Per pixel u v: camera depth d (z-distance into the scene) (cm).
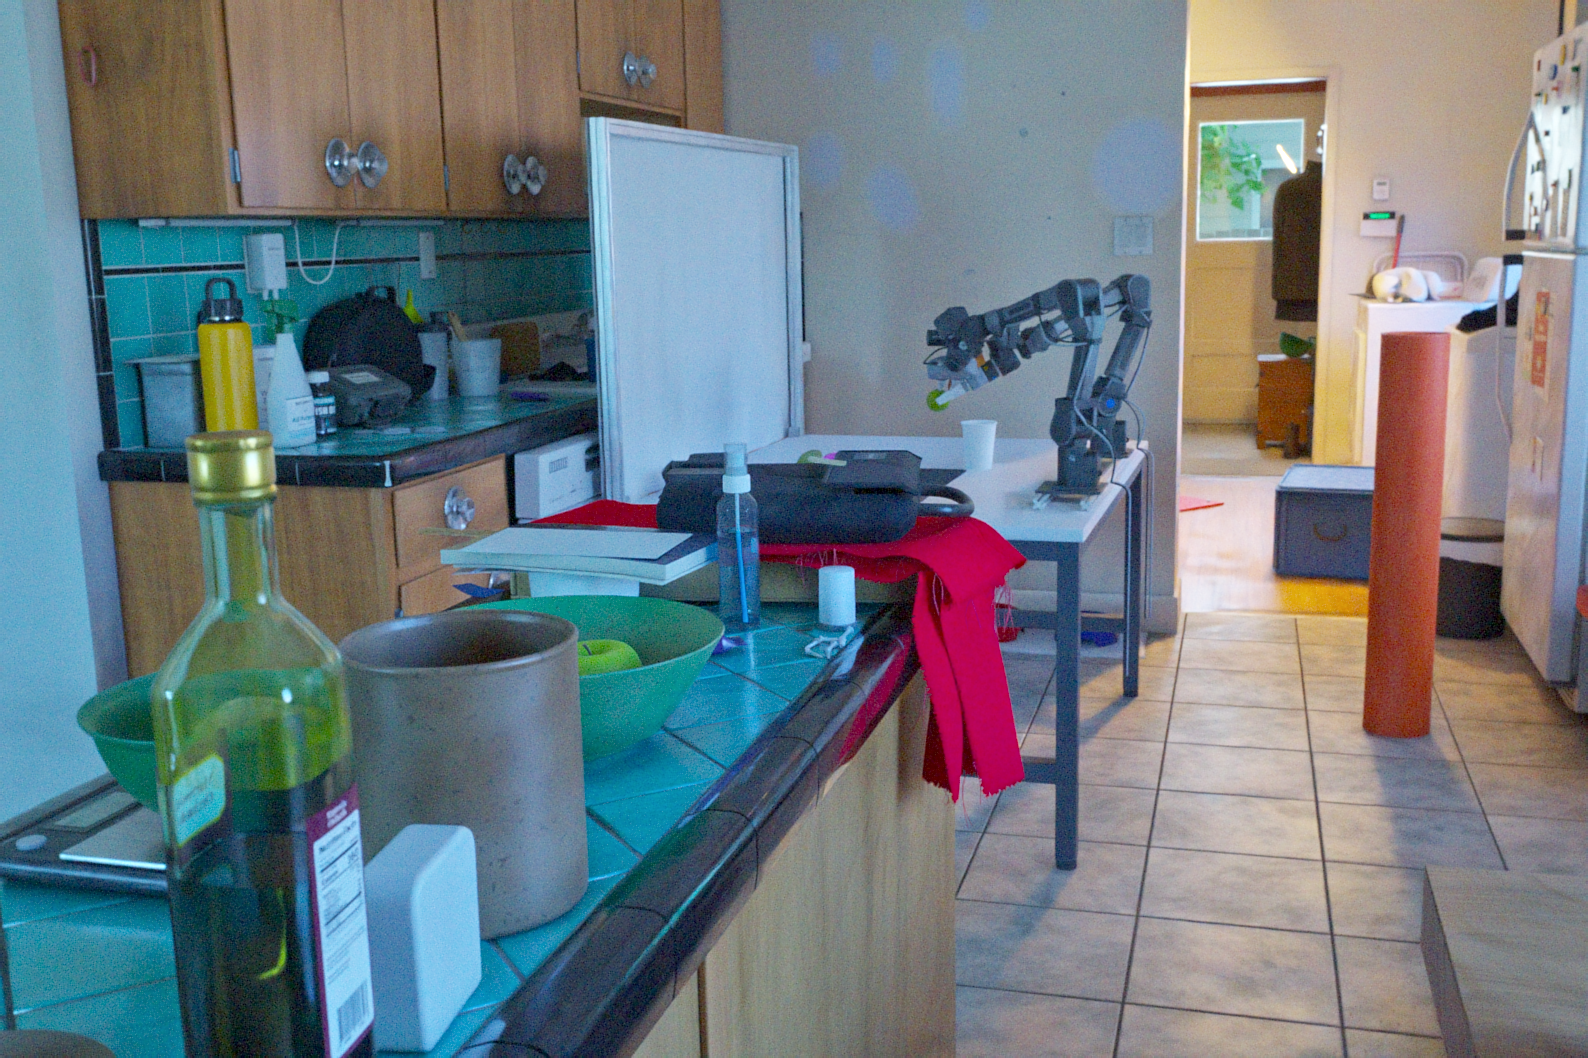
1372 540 388.5
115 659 282.0
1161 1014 255.9
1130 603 423.6
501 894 80.4
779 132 500.8
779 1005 107.3
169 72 260.0
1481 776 361.4
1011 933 286.5
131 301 282.0
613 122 318.8
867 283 501.9
